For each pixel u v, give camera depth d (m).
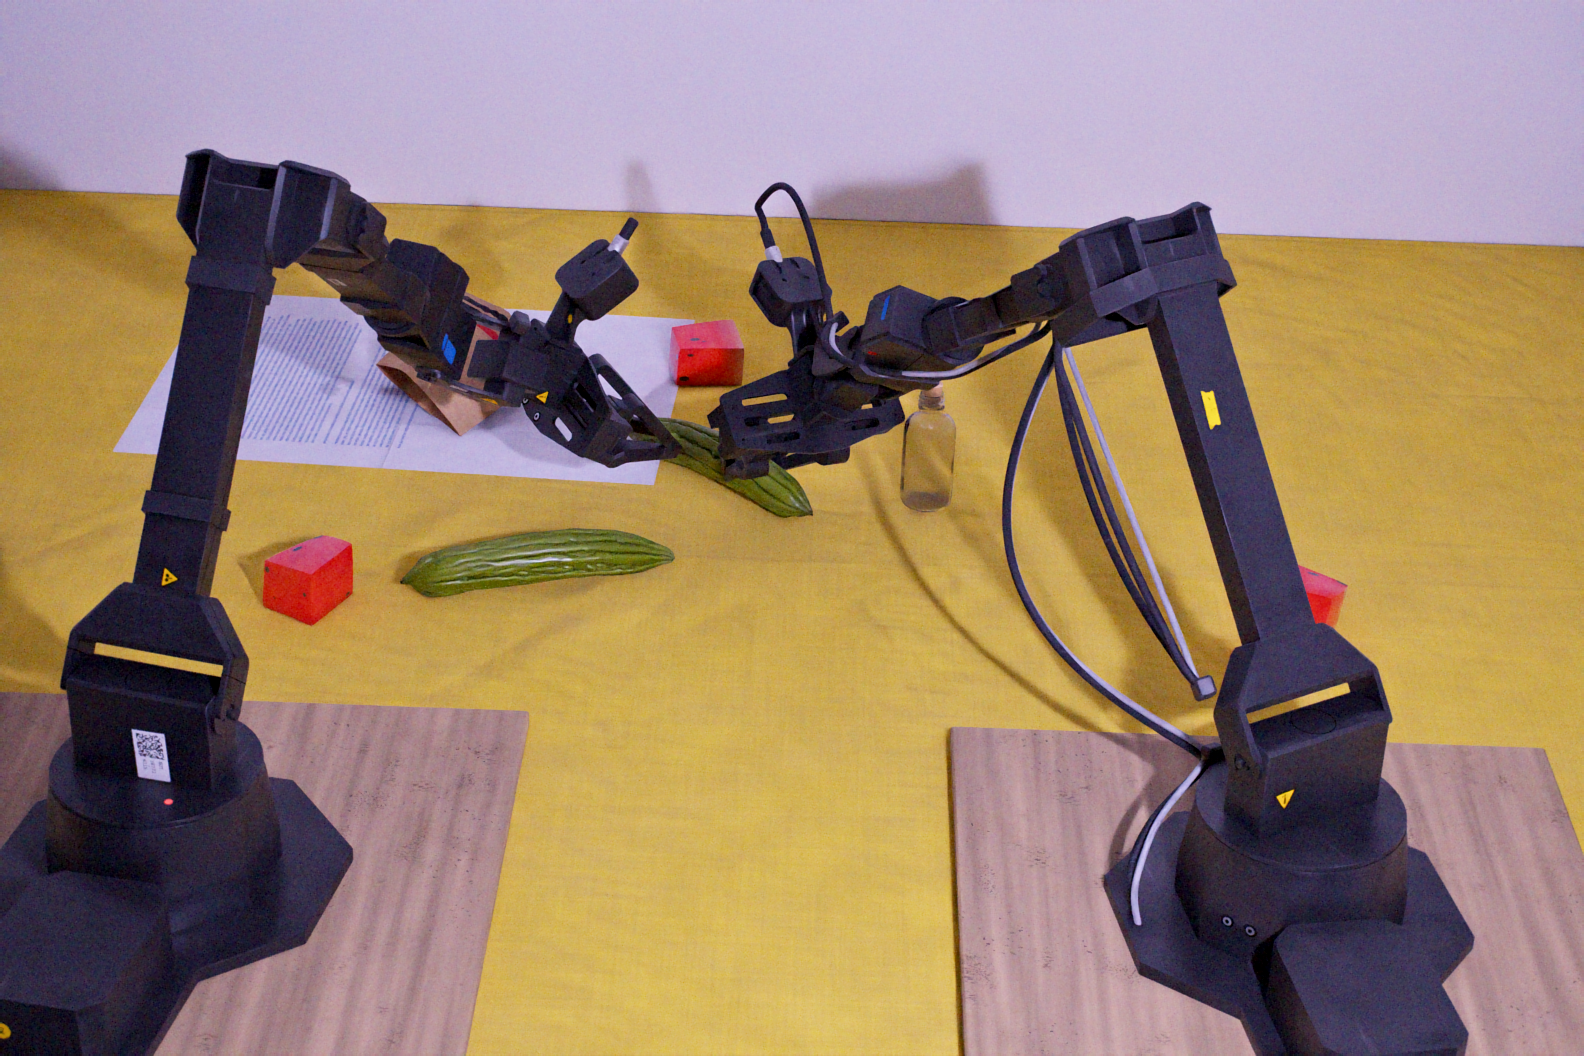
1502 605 2.057
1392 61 2.549
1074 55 2.551
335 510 2.123
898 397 2.106
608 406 2.012
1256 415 2.310
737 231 2.601
